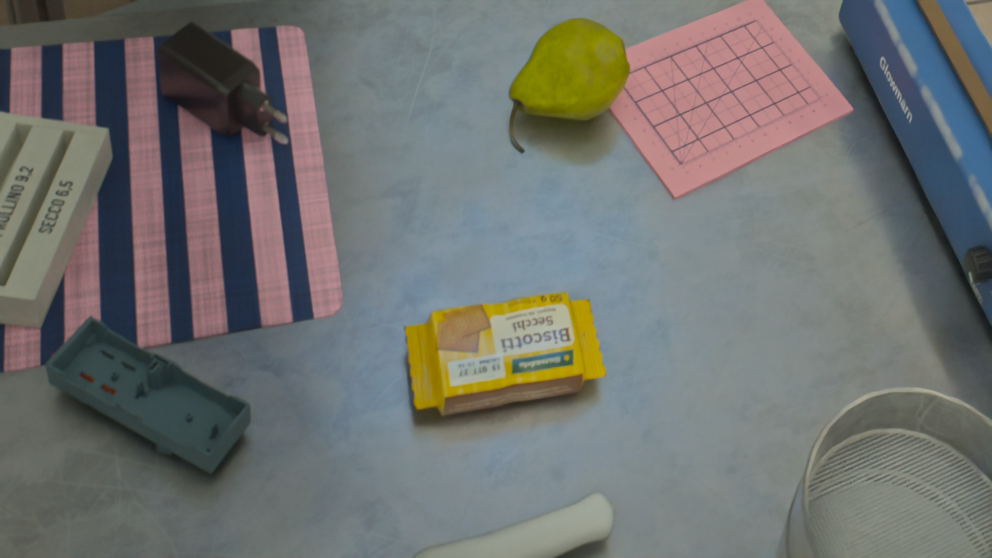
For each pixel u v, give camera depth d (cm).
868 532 86.7
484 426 84.5
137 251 85.6
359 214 92.0
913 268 102.3
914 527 81.9
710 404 90.0
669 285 95.2
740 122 106.8
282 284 86.9
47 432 77.0
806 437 90.3
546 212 96.4
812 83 111.8
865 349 96.3
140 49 95.8
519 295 91.4
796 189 104.2
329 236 90.1
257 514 77.3
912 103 106.5
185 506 76.5
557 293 89.3
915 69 106.3
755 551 84.1
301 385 83.0
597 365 87.8
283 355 83.9
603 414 87.3
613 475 84.8
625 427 87.2
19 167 84.2
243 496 77.7
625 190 99.6
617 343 91.0
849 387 93.8
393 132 97.3
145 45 96.1
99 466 76.6
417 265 90.7
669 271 96.0
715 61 110.4
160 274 85.0
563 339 87.0
